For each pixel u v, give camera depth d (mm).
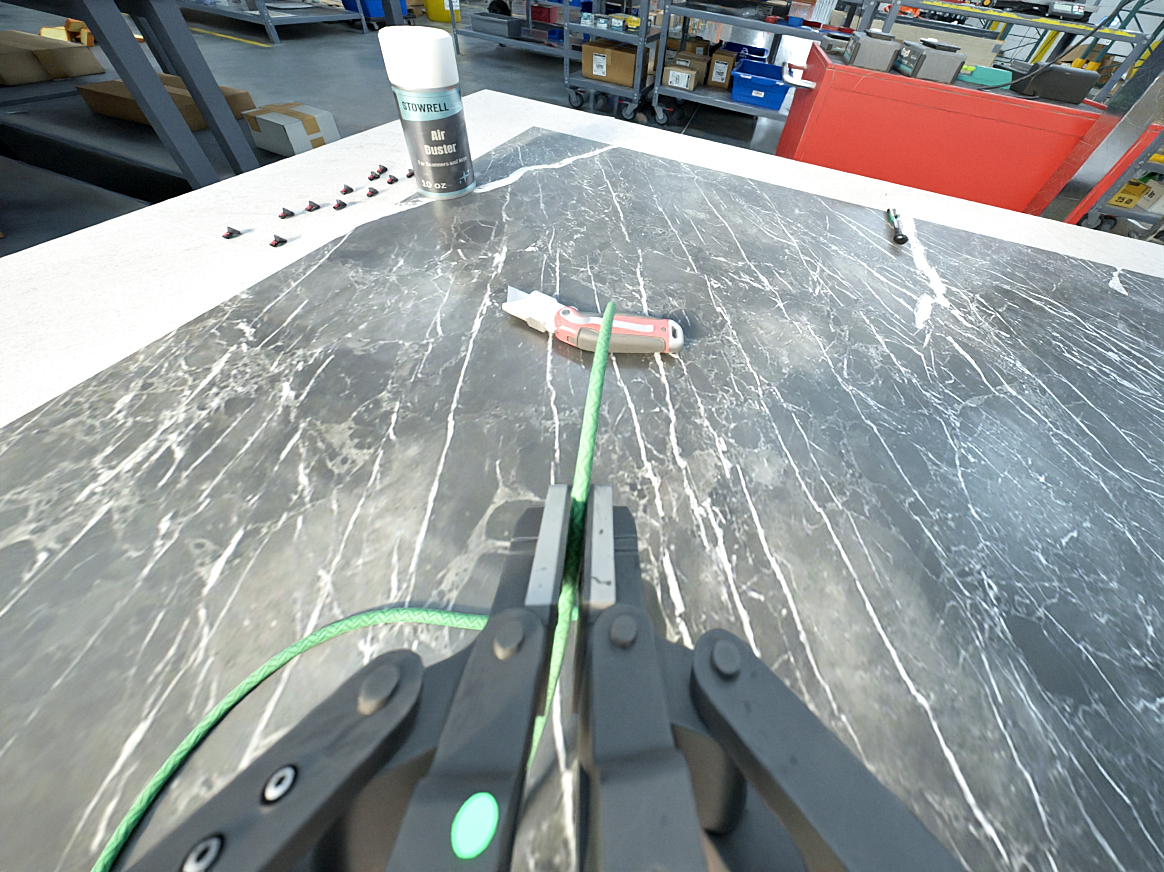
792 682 175
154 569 177
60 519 186
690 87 2724
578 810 61
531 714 60
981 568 222
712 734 61
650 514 221
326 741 52
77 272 305
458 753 52
